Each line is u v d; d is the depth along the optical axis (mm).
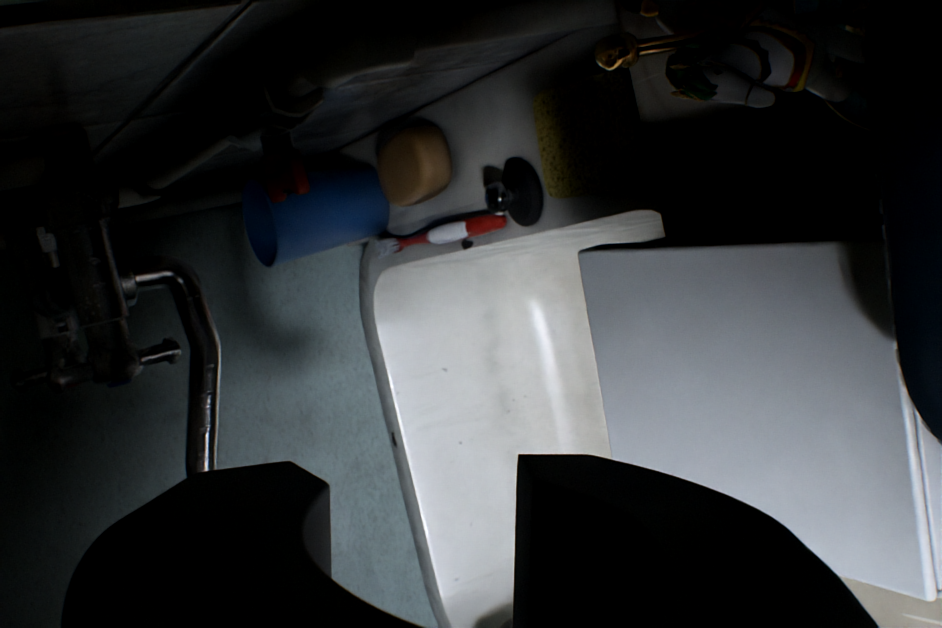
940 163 237
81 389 936
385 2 450
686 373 385
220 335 990
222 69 530
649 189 629
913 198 245
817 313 327
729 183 460
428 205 856
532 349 1043
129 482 951
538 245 883
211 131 596
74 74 467
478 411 1024
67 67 453
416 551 1034
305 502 136
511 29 483
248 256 1004
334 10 448
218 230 992
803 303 331
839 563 344
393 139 817
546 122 646
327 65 455
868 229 344
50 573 920
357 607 105
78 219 579
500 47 654
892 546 324
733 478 377
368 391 1052
